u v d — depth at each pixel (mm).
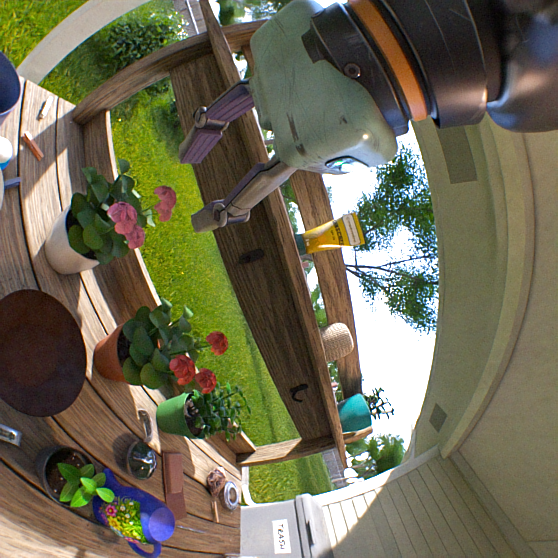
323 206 382
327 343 358
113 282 368
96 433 178
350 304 447
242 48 256
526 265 392
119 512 83
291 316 442
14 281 117
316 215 386
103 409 221
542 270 348
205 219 99
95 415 197
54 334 175
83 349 205
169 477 254
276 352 466
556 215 221
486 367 639
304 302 274
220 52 160
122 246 247
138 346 239
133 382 228
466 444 822
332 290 433
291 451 569
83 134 264
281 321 443
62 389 148
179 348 321
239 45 251
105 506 82
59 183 215
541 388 294
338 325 382
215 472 388
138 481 189
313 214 385
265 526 621
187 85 277
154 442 294
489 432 608
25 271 140
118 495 109
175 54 214
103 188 204
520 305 446
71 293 239
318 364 308
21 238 133
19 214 124
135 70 205
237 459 572
